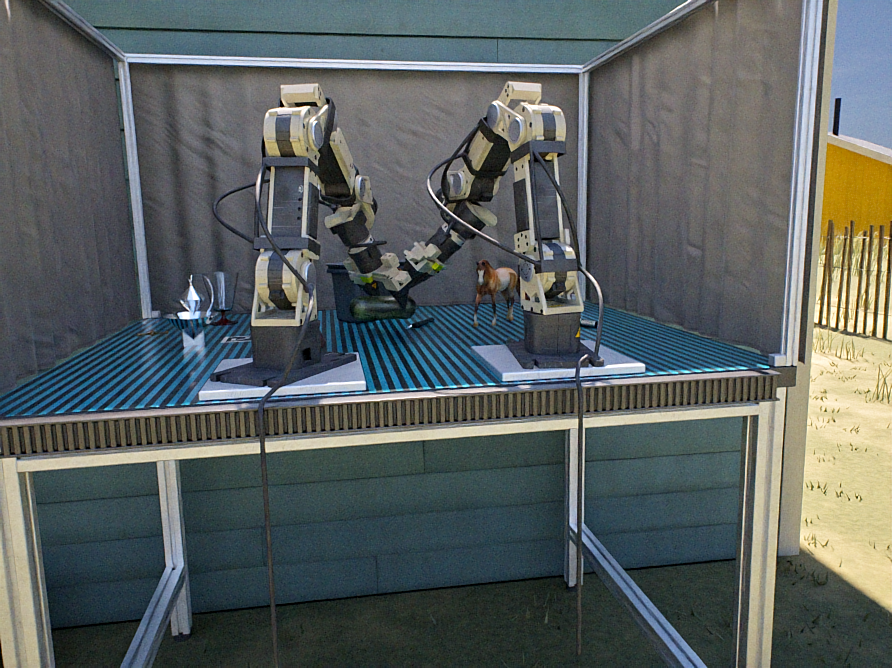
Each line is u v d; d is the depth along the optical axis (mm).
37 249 1169
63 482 1912
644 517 2213
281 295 1037
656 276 1572
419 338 1421
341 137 1212
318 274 1879
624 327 1512
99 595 1979
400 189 1892
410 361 1194
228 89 1767
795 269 1080
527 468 2126
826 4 1027
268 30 1806
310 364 1065
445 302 1956
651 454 2178
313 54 1837
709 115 1353
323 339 1344
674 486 2210
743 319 1275
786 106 1119
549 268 1097
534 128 1098
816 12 1022
